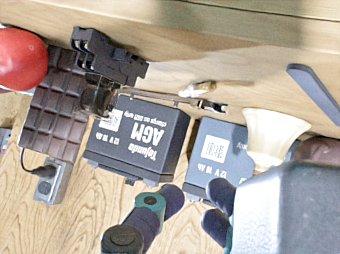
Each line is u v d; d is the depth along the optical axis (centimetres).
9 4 28.4
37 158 88.3
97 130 70.2
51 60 39.3
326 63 20.6
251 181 5.2
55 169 80.6
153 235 15.4
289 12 19.9
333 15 19.2
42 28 33.1
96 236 80.7
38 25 32.4
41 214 85.8
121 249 13.4
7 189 89.6
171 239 75.5
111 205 80.7
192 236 74.3
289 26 19.8
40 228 85.3
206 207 74.2
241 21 20.7
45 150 38.8
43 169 77.3
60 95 38.9
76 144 38.1
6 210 88.8
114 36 28.1
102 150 69.2
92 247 80.6
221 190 16.9
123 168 67.1
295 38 19.6
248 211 5.0
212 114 59.4
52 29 32.3
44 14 28.0
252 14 20.5
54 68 39.5
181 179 76.6
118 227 14.5
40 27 33.0
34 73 34.7
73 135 38.2
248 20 20.5
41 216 85.7
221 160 62.1
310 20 19.5
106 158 68.6
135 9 22.9
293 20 19.8
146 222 15.3
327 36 19.2
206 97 44.0
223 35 20.9
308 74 22.1
